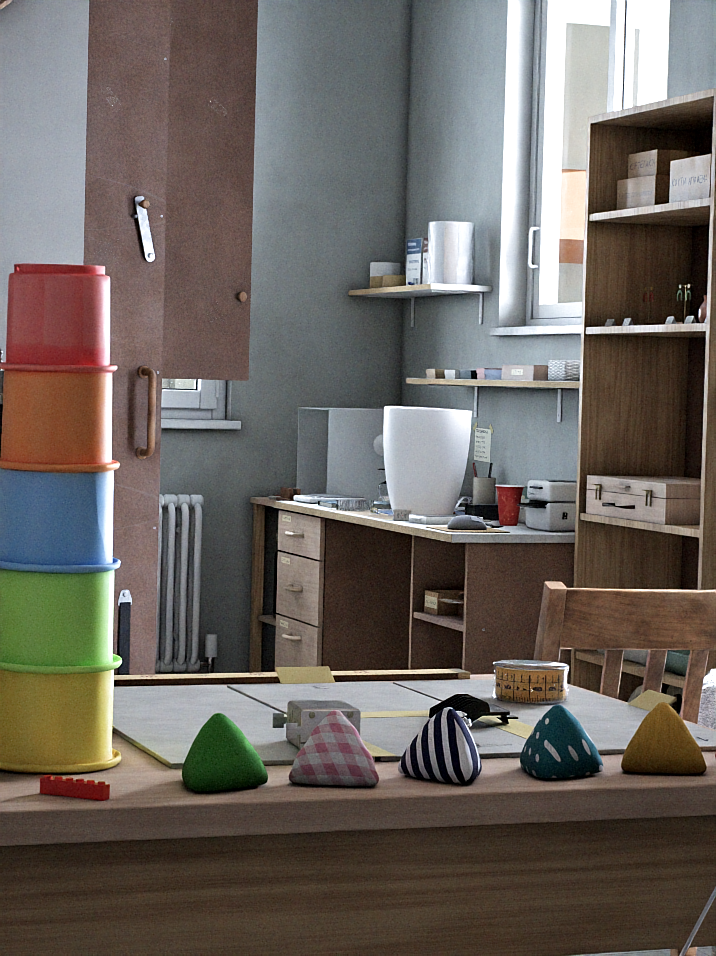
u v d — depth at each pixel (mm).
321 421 7824
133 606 4564
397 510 6389
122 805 1443
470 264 7482
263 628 7934
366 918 1532
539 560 5983
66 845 1461
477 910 1560
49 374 1542
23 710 1551
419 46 7936
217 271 4944
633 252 5964
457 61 7608
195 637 7718
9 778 1528
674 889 1610
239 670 7912
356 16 7946
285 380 7920
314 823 1483
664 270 5997
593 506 5885
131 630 4564
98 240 4476
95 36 4451
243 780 1506
